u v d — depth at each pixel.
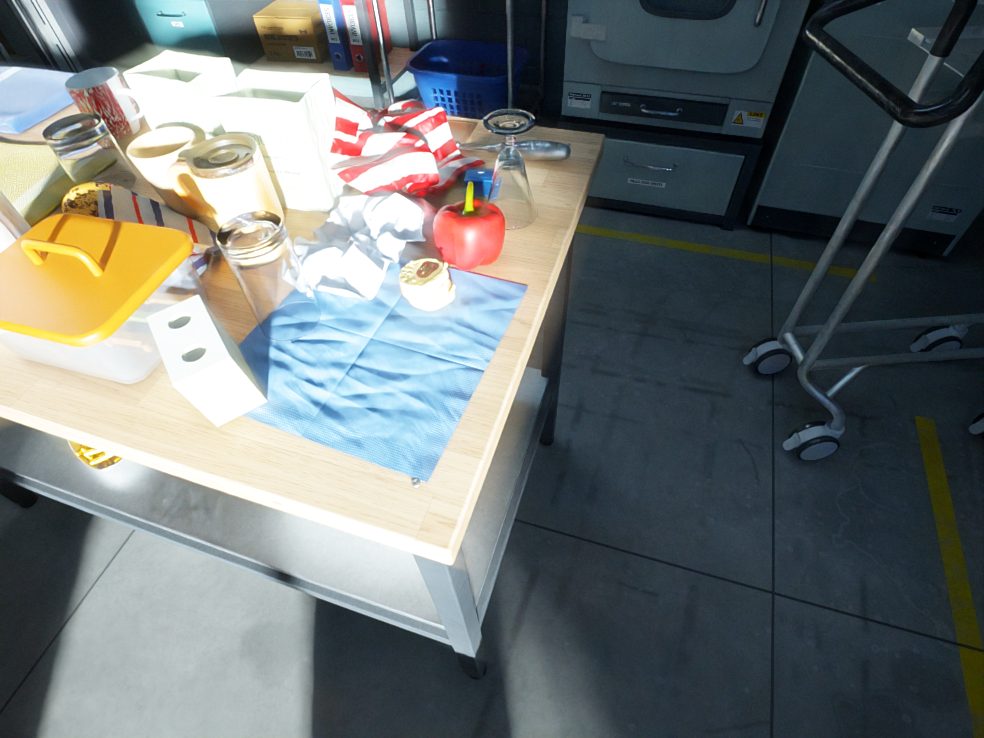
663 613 1.186
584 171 0.771
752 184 2.065
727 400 1.543
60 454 1.161
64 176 0.821
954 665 1.091
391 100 2.231
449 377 0.538
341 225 0.684
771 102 1.664
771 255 1.939
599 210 2.155
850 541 1.268
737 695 1.079
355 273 0.603
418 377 0.539
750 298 1.804
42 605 1.246
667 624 1.171
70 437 0.534
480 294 0.613
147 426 0.516
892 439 1.439
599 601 1.209
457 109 2.435
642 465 1.422
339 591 0.957
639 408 1.539
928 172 0.871
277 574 0.995
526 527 1.327
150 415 0.524
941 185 1.677
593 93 1.812
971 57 0.871
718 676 1.103
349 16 2.267
